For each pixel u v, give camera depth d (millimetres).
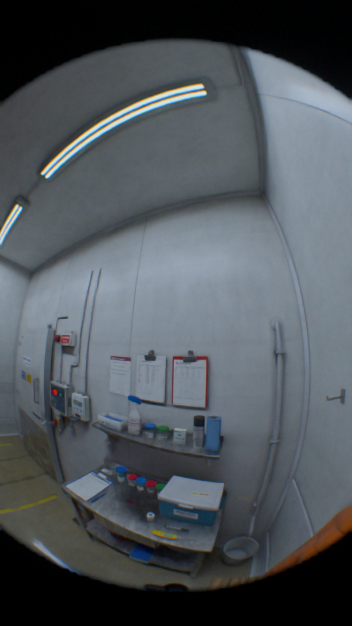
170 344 1096
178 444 782
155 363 1076
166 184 1195
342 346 427
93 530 370
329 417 425
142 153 868
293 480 490
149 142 773
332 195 310
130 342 1213
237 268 1069
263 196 1130
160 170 1045
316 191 400
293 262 906
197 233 1264
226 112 481
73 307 1589
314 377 656
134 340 1202
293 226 768
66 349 1474
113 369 1198
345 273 381
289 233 861
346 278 380
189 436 872
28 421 1384
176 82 263
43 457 1146
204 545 217
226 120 550
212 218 1257
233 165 943
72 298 1640
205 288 1114
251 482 636
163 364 1055
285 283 926
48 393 1385
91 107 361
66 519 441
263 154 750
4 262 1856
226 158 888
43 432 1218
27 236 1550
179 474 810
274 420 741
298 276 861
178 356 1037
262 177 978
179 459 849
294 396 738
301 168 418
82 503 429
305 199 518
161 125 630
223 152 836
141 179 1127
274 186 839
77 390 1291
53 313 1742
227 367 932
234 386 887
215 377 941
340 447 268
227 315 1015
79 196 1199
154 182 1169
